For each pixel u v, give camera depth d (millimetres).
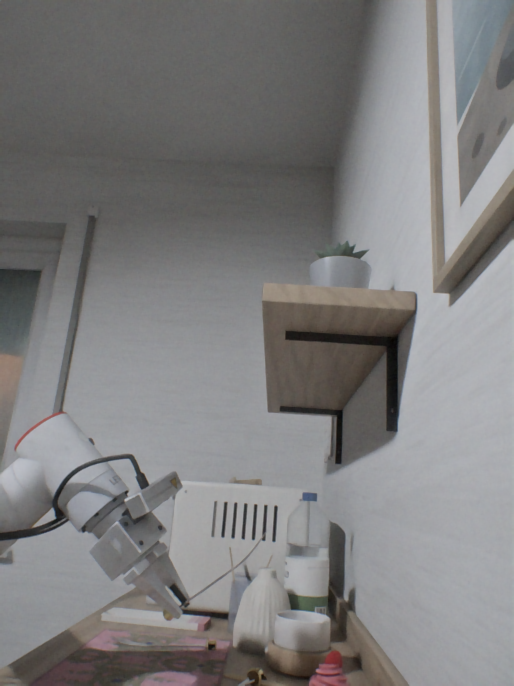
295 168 2273
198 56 1753
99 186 2272
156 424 1968
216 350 2045
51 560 1839
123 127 2122
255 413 1970
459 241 513
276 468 1910
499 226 424
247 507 1167
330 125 2023
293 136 2099
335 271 799
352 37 1639
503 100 426
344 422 1389
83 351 2058
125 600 1235
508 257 422
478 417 464
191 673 754
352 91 1710
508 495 396
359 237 1321
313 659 778
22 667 728
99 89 1931
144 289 2127
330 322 768
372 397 996
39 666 738
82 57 1793
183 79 1855
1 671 707
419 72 775
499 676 392
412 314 726
